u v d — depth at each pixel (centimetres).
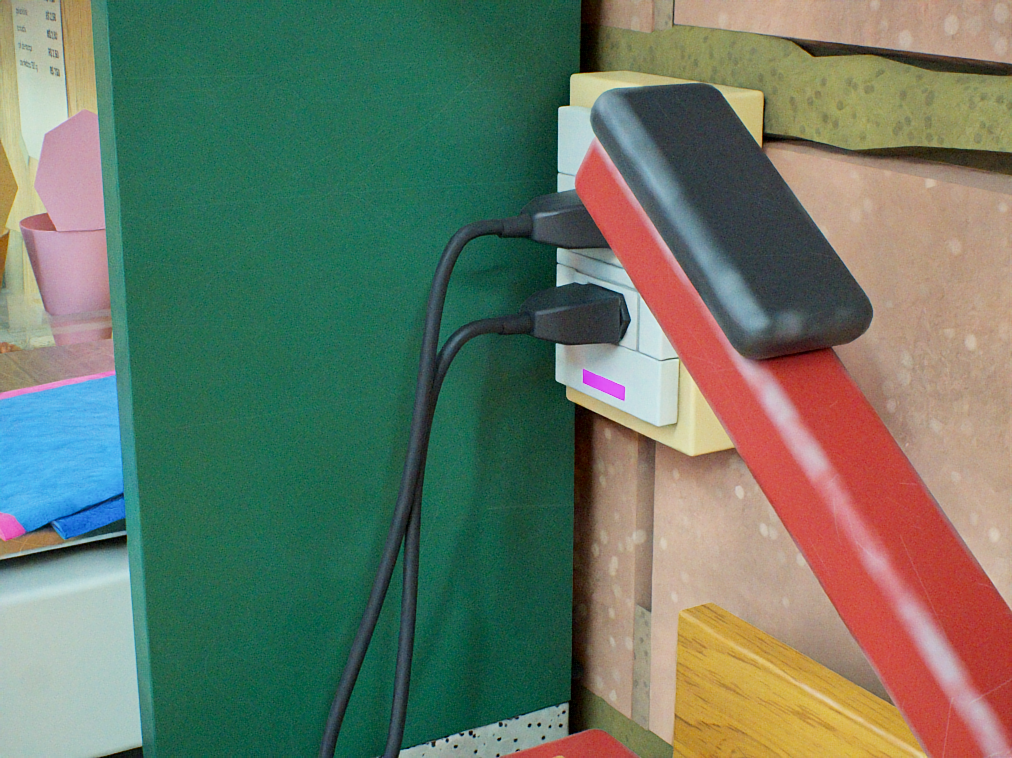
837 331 41.9
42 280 104.8
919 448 56.6
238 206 60.5
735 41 61.7
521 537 71.3
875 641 39.0
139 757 69.9
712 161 44.0
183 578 63.1
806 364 42.3
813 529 40.4
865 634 39.3
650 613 72.8
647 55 66.6
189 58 58.1
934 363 55.3
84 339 106.3
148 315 59.7
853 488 39.9
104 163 58.7
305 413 64.1
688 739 64.1
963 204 53.1
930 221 54.5
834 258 43.0
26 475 68.1
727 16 62.3
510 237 61.1
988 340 53.1
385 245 64.1
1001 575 54.0
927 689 37.7
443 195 65.0
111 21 56.3
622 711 76.0
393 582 68.3
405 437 66.8
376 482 66.6
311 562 65.9
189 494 62.3
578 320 62.0
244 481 63.4
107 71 56.9
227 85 59.1
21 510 64.7
